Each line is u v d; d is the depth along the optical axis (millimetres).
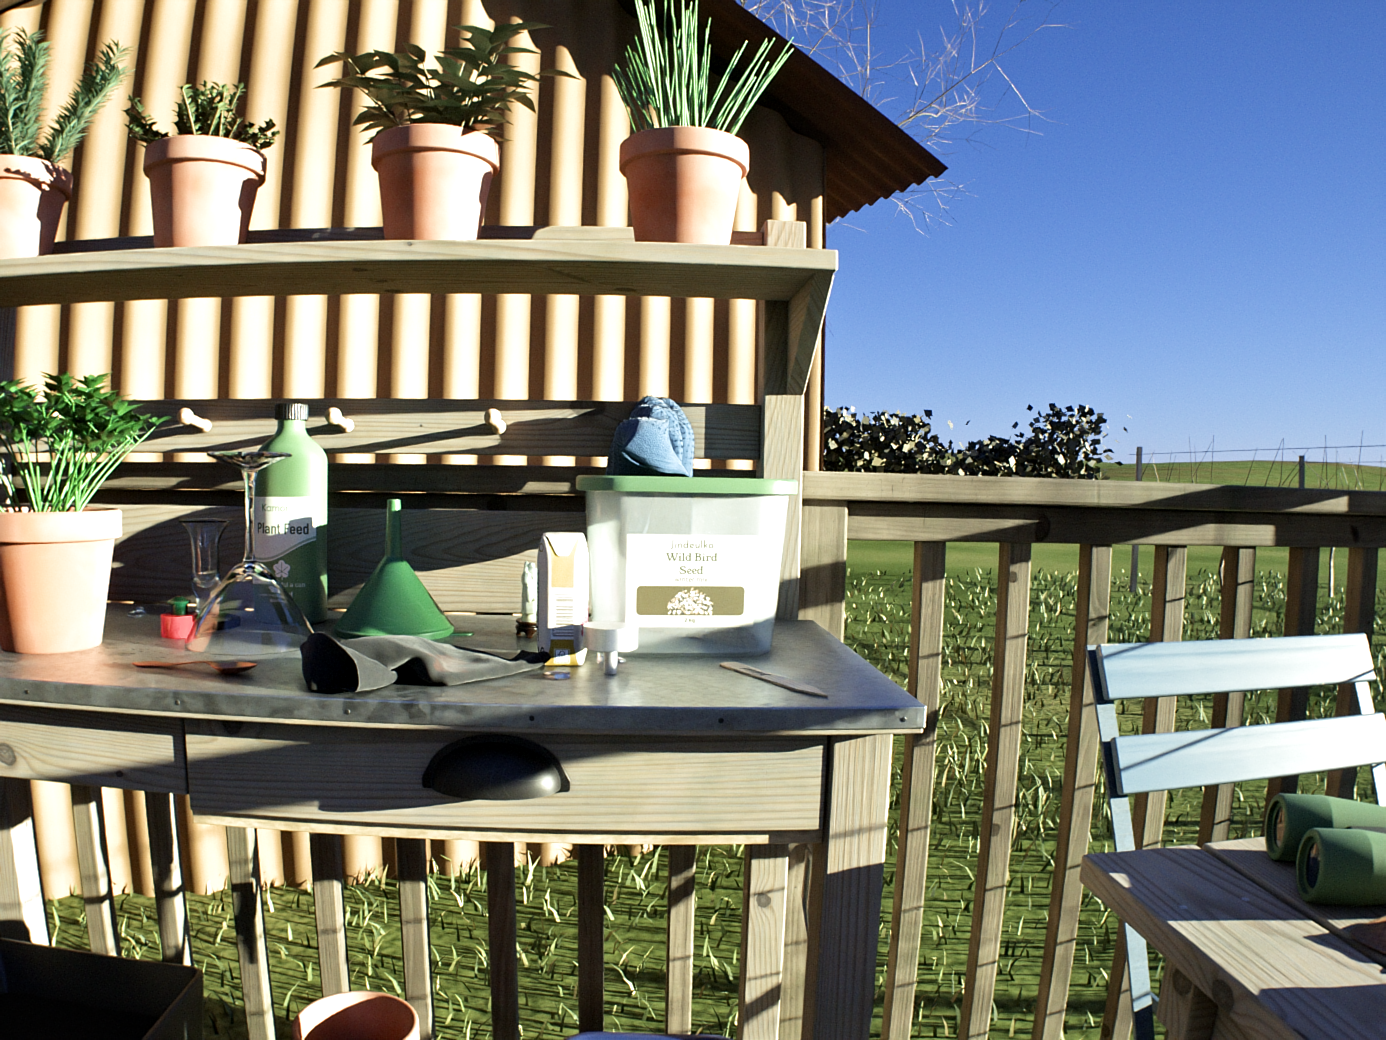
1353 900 488
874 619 7054
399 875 1089
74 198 1925
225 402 986
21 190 831
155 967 926
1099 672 940
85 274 812
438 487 1036
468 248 819
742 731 613
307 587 886
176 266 807
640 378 2472
